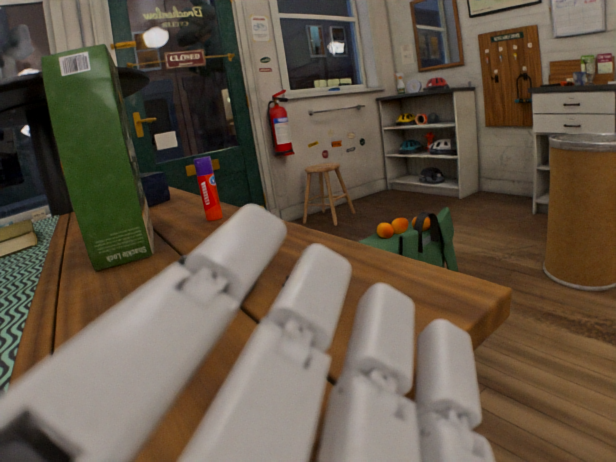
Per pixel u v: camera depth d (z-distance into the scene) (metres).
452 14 2.780
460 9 2.711
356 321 0.086
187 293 0.061
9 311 0.310
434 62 3.111
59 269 0.430
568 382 0.907
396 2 3.218
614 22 1.798
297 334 0.067
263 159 2.844
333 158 3.264
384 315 0.081
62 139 0.352
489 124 2.855
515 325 1.244
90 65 0.346
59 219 0.818
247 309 0.270
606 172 1.166
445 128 3.238
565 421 0.781
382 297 0.086
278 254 0.370
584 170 1.225
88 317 0.285
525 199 2.695
